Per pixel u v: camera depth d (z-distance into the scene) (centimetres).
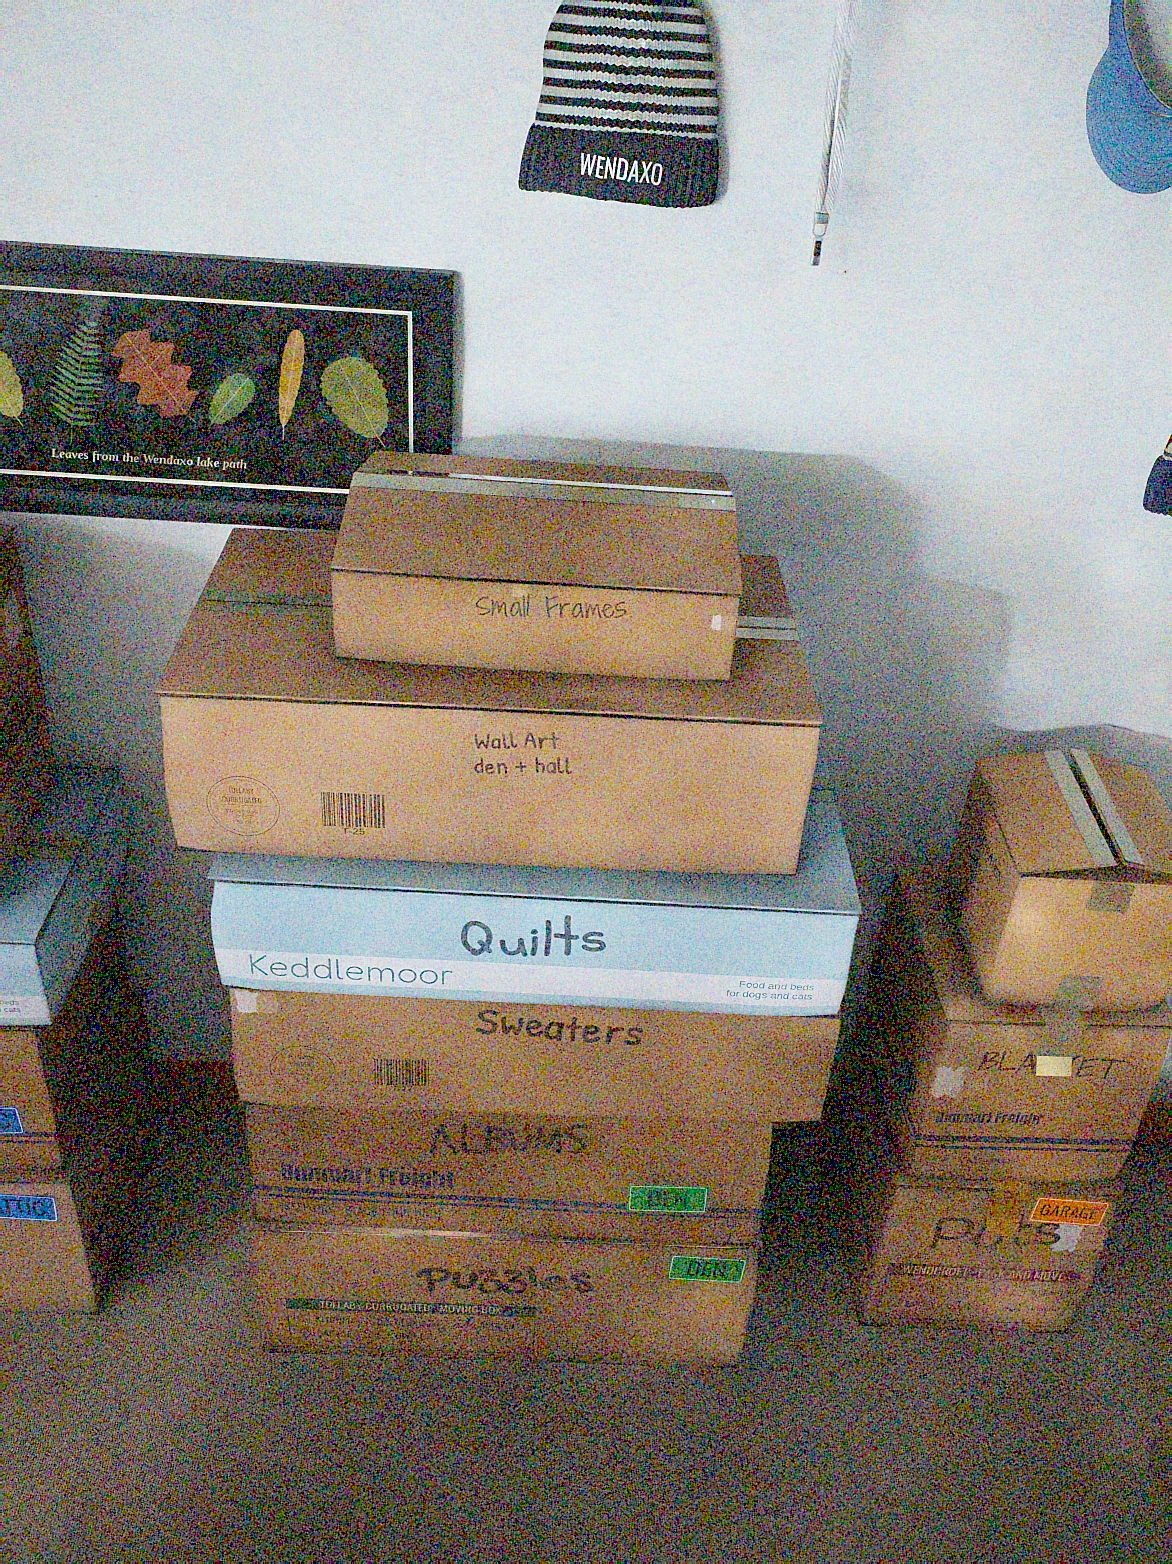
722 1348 193.9
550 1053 161.4
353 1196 177.4
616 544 143.7
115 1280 202.1
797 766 143.3
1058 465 171.9
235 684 139.2
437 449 168.5
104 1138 196.1
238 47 146.5
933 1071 177.6
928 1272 196.9
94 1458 180.4
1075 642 185.4
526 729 140.3
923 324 162.4
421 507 145.9
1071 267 159.0
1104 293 160.6
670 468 171.9
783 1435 188.8
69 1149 185.1
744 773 143.6
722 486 157.3
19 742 175.3
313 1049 160.6
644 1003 154.1
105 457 169.7
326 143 151.6
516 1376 193.5
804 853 154.8
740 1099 166.1
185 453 169.4
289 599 154.8
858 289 160.2
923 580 180.3
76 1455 180.6
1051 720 192.0
